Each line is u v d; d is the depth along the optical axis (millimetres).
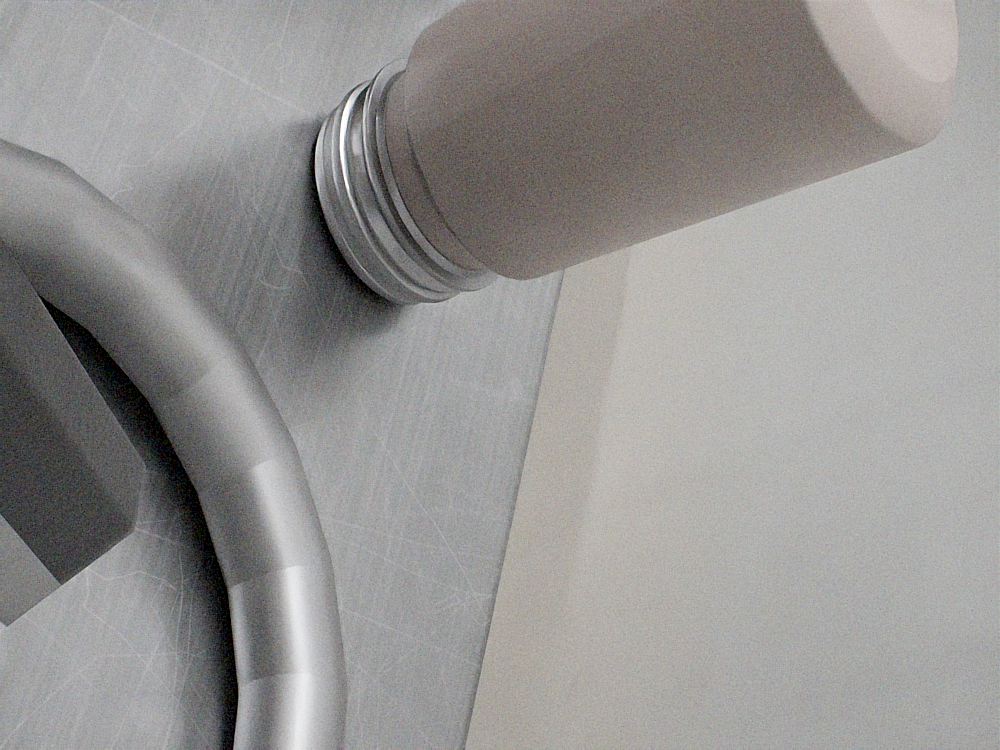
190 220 347
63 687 296
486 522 390
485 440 398
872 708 392
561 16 336
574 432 506
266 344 353
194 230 347
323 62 390
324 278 371
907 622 400
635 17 326
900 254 468
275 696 312
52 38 332
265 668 314
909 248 467
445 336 397
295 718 310
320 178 373
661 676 434
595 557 472
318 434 358
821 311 474
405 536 369
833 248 485
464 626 375
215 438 318
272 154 370
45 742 290
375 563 360
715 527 452
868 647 402
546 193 346
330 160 372
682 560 452
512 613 479
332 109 388
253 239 358
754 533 443
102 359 321
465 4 359
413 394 383
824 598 418
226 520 320
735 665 422
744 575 437
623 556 466
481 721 463
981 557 398
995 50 491
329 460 358
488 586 385
